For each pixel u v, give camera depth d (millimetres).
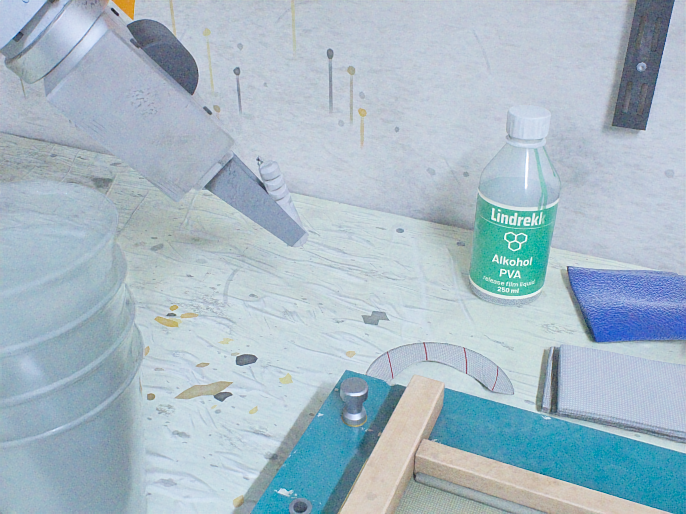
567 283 558
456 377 459
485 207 498
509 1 539
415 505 306
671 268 584
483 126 599
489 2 546
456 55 579
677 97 517
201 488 379
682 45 498
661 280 544
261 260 594
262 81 680
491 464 308
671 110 523
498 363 471
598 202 585
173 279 569
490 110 589
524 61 556
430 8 570
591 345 487
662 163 545
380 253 603
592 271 556
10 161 797
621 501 289
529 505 299
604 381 425
